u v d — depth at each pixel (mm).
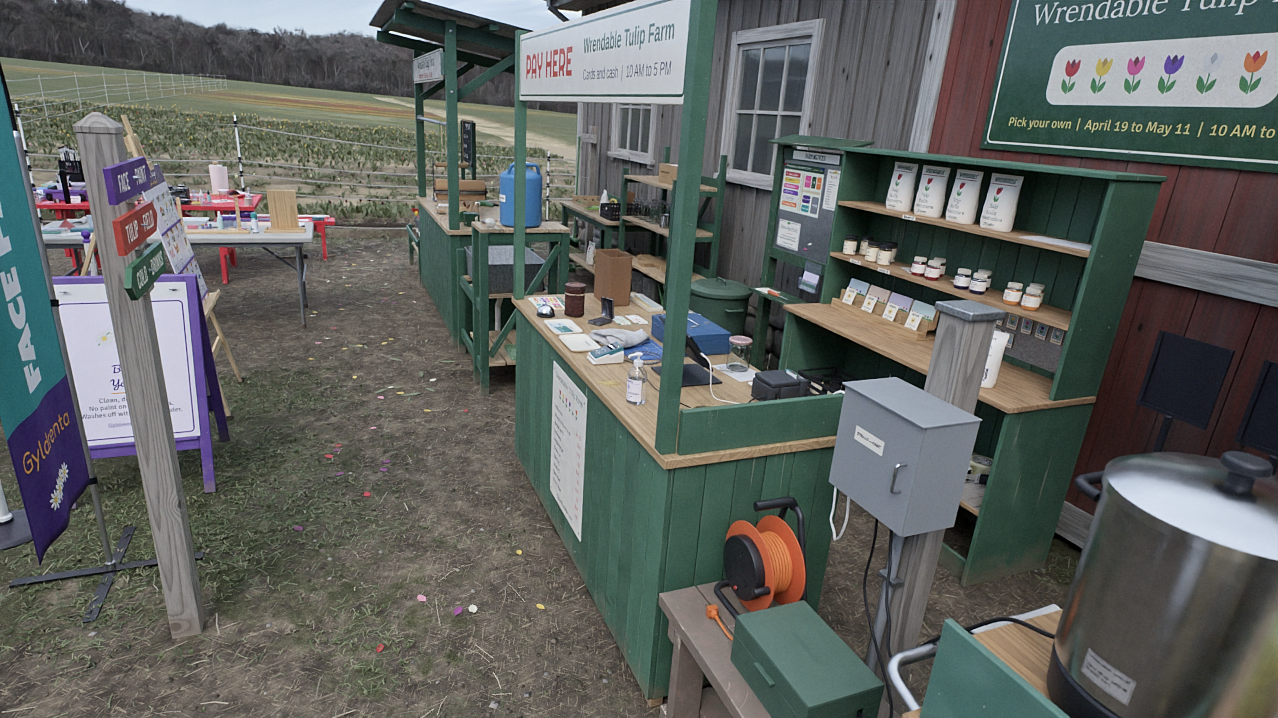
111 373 3101
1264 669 756
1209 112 2608
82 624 2434
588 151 8239
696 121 1649
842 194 3841
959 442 1589
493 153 26343
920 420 1559
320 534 3028
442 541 3035
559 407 2877
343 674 2303
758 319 5050
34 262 2233
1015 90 3334
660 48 1779
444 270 5584
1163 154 2762
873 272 3975
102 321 3077
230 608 2563
